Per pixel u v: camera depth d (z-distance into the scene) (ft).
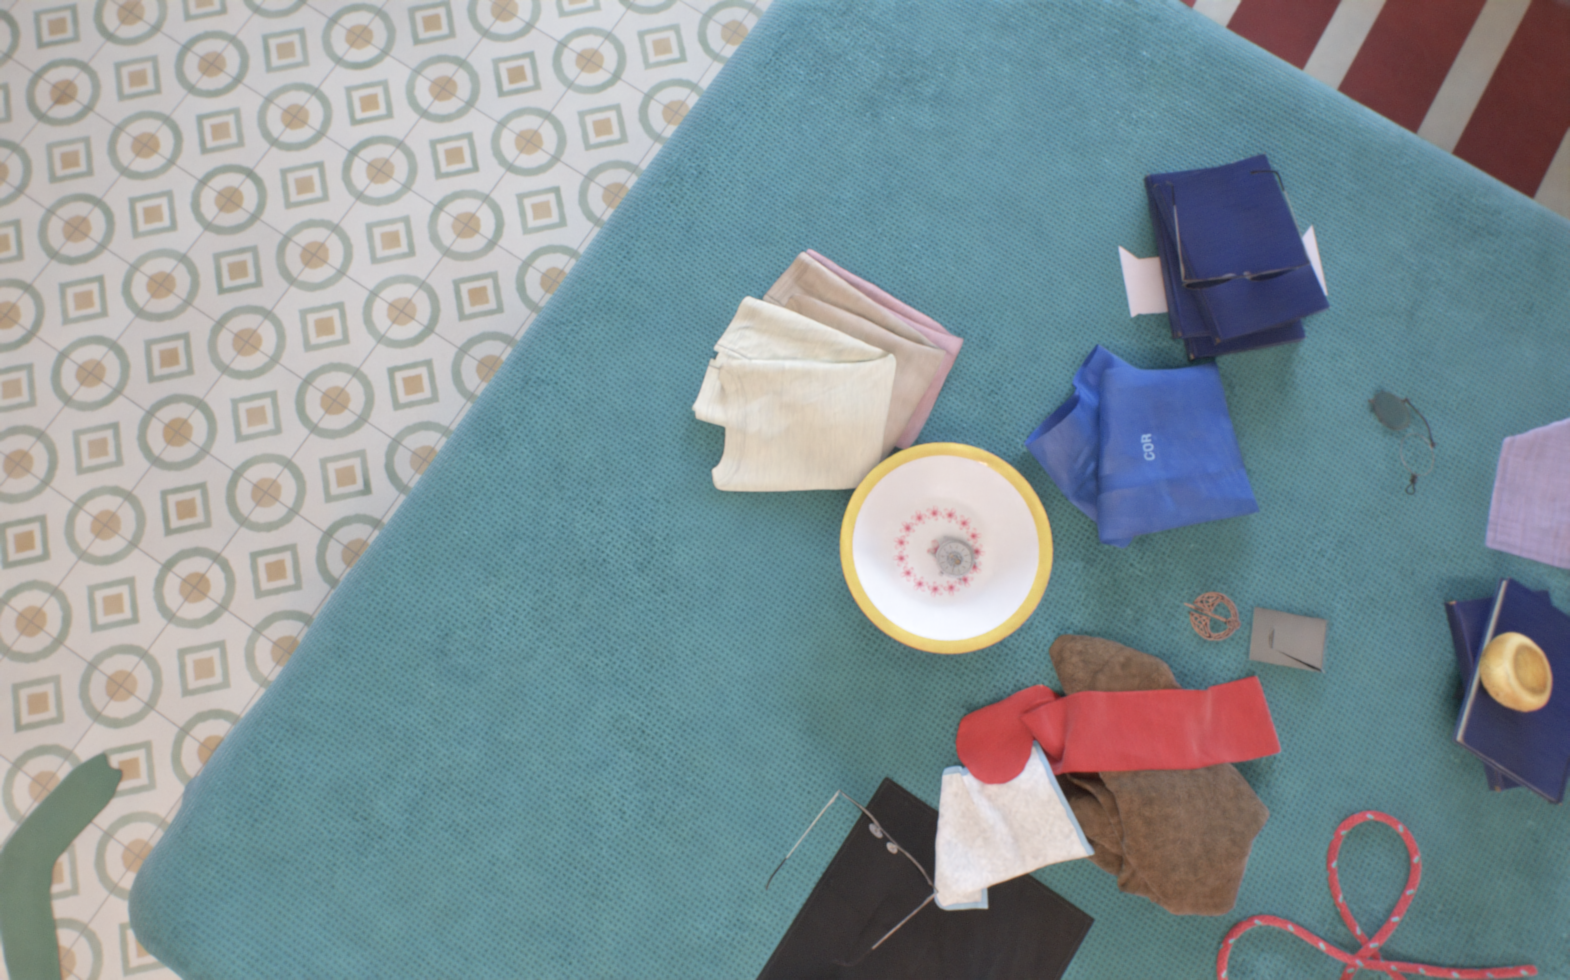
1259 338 3.318
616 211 3.430
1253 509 3.178
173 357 5.373
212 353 5.378
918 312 3.344
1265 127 3.480
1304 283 3.240
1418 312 3.372
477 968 2.992
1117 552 3.225
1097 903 3.030
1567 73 5.670
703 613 3.187
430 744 3.110
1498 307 3.374
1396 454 3.284
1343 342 3.353
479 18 5.742
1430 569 3.216
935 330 3.334
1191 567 3.216
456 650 3.161
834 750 3.111
